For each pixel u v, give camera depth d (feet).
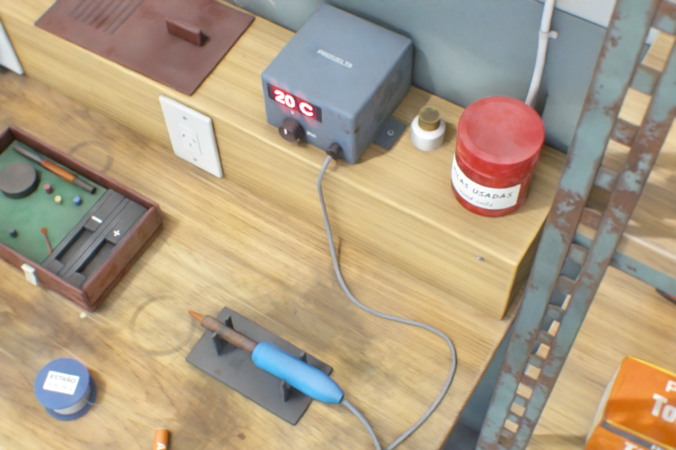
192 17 3.783
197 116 3.562
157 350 3.480
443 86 3.510
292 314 3.545
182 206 3.823
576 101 3.177
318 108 3.212
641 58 2.877
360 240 3.638
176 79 3.607
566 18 2.922
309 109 3.247
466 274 3.379
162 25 3.764
